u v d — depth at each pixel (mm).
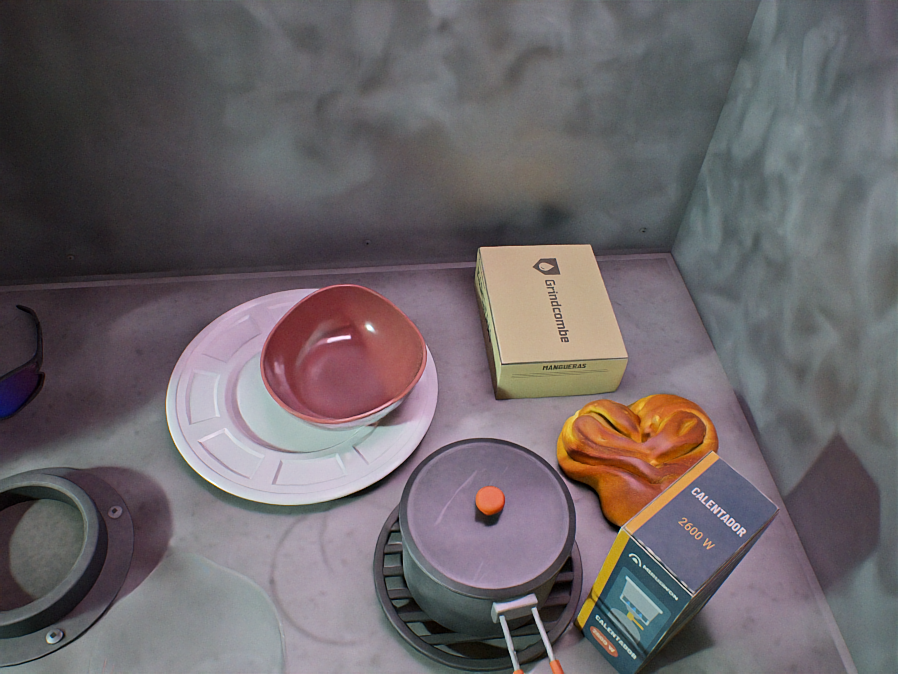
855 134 578
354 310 791
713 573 476
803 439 675
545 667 605
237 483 680
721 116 789
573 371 755
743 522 501
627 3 686
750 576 664
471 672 600
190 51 671
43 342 801
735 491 516
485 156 798
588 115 774
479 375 800
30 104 689
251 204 809
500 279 811
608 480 685
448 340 830
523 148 796
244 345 793
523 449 612
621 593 538
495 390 774
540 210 865
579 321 777
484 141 784
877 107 551
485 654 610
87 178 758
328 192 809
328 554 660
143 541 659
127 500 684
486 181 824
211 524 673
